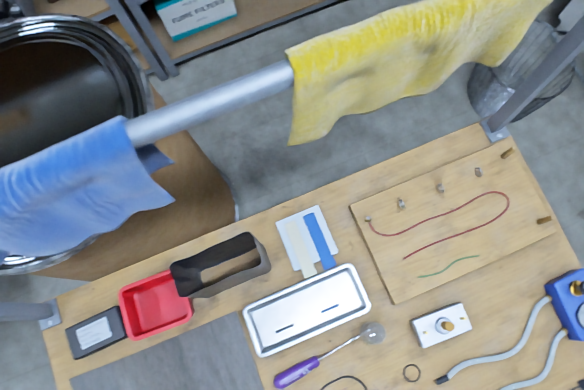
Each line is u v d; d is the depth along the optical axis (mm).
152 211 903
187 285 669
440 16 321
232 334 730
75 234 410
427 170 791
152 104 811
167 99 1819
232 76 1832
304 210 777
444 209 758
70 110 811
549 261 737
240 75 1832
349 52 320
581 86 1745
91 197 367
